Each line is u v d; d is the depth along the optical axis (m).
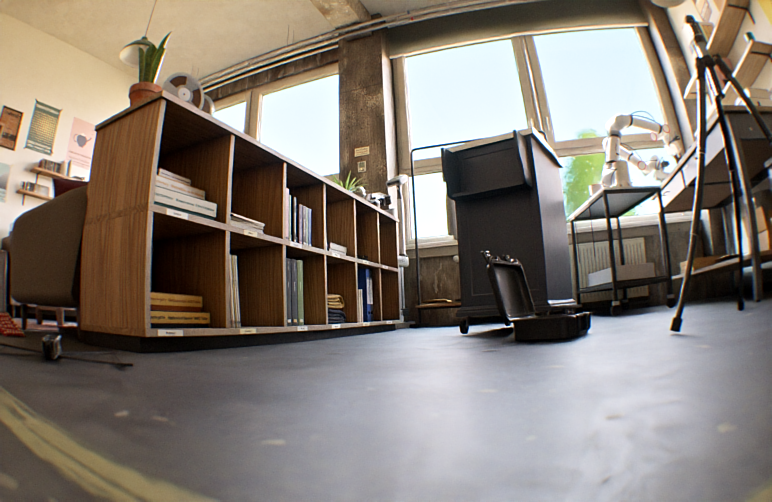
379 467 0.277
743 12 1.553
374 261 2.789
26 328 1.562
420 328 3.193
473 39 4.099
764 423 0.175
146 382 0.607
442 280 4.022
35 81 3.511
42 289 1.346
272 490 0.230
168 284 1.541
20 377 0.454
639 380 0.459
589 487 0.195
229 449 0.310
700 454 0.184
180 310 1.315
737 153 1.401
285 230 1.817
